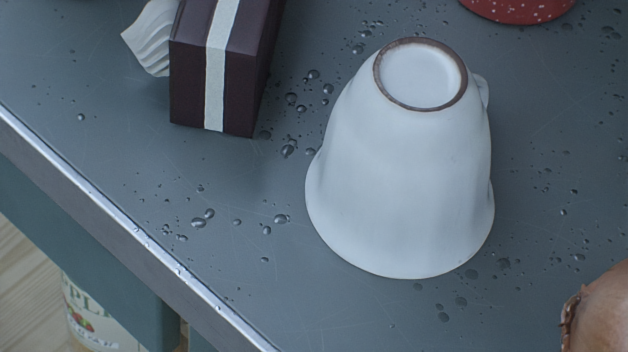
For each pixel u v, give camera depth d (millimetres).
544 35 736
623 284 557
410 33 730
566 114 703
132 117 682
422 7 742
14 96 685
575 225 662
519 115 701
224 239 642
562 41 734
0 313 1108
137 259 649
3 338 1095
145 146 672
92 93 690
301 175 668
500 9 727
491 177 676
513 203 667
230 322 616
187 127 681
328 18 732
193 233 643
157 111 686
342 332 617
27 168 685
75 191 659
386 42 725
